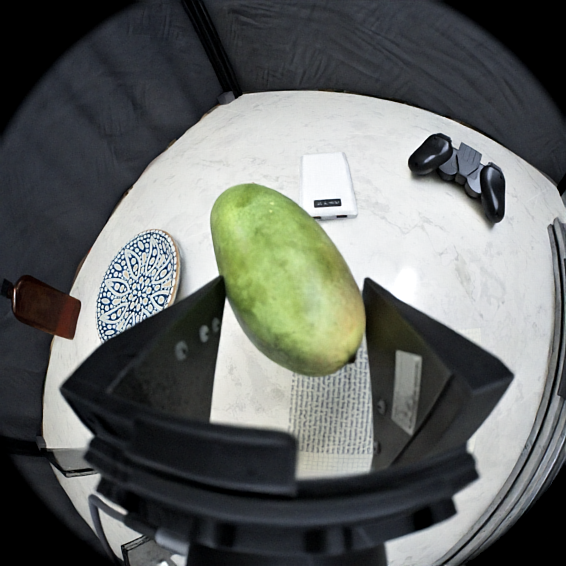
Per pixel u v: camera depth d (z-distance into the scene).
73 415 0.241
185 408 0.063
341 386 0.194
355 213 0.246
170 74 0.322
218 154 0.379
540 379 0.123
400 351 0.065
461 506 0.097
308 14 0.204
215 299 0.094
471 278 0.198
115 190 0.409
